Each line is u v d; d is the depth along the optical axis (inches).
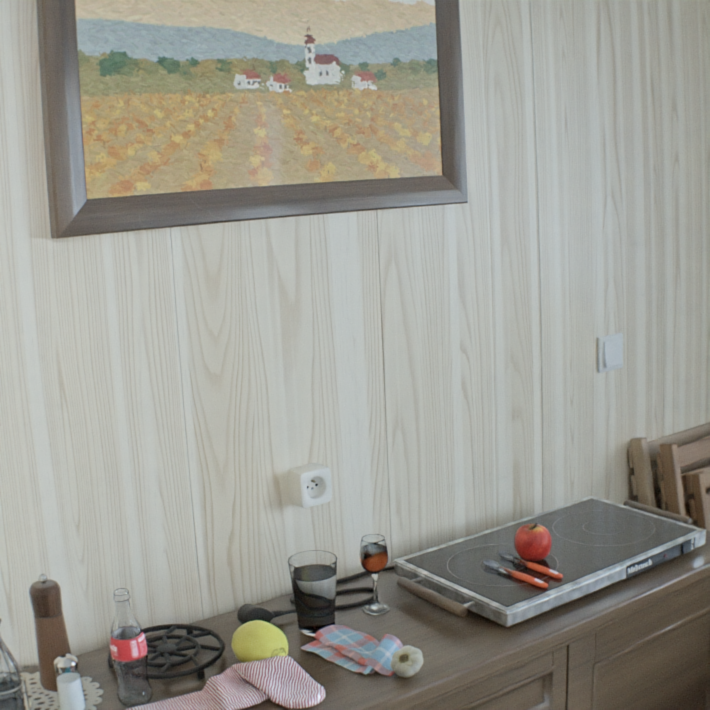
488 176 78.64
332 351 72.39
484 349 80.44
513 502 84.30
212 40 63.48
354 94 69.96
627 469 92.20
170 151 62.87
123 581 65.27
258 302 68.58
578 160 84.02
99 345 62.59
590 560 70.39
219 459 68.29
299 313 70.49
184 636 63.62
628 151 87.43
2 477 59.97
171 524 66.80
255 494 70.19
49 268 60.20
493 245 79.72
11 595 61.02
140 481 65.20
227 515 69.12
